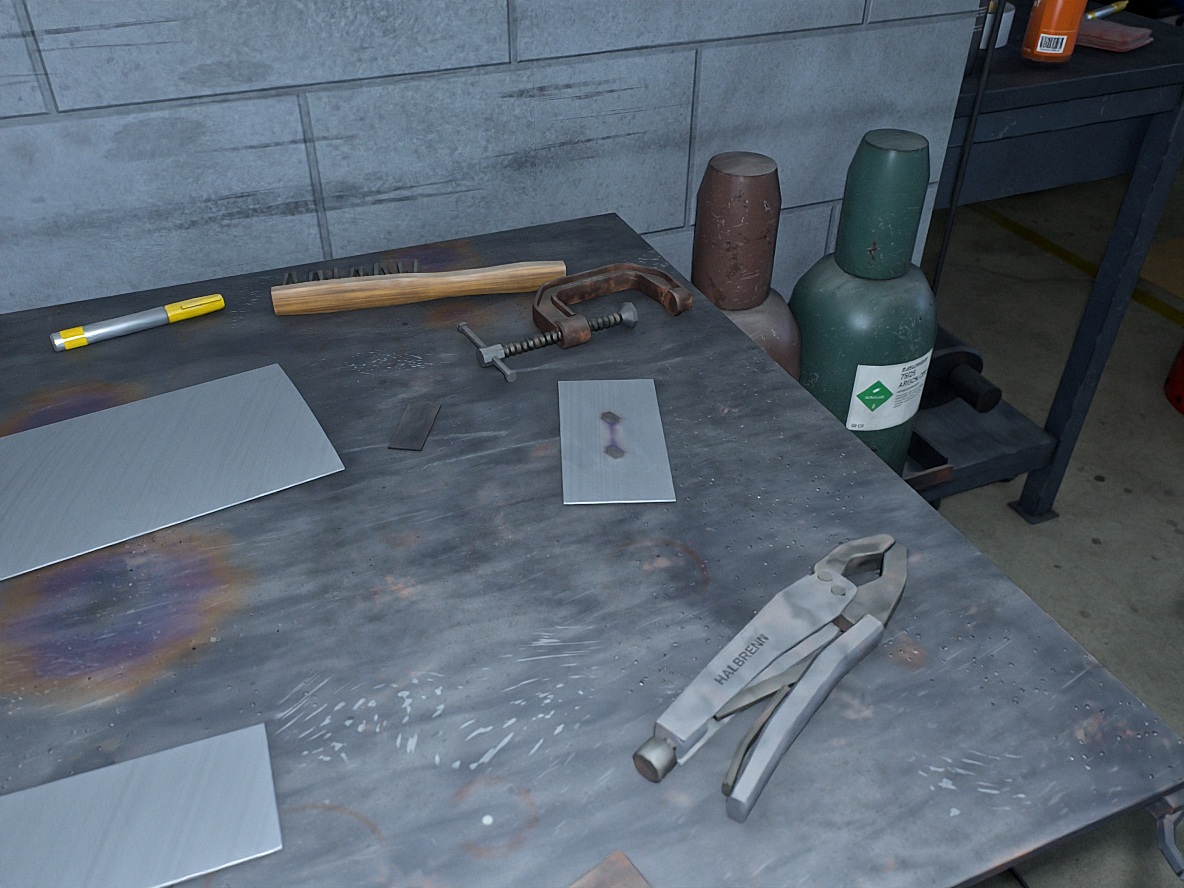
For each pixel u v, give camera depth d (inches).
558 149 40.28
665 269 37.50
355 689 21.34
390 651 22.21
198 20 32.70
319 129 36.15
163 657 22.03
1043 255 115.66
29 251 34.61
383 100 36.47
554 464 27.76
